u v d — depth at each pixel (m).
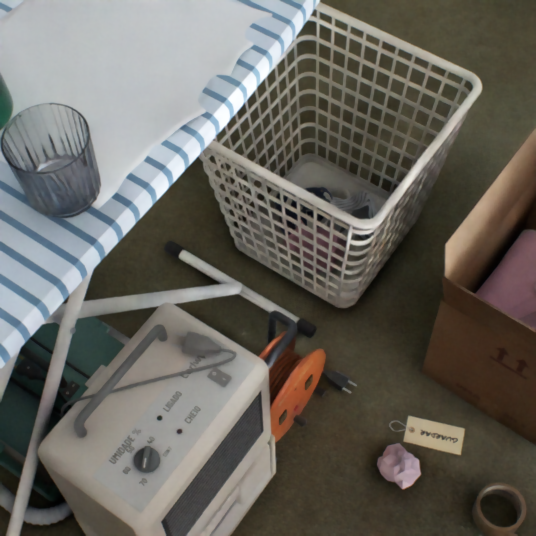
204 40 1.154
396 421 1.815
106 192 1.033
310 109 2.044
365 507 1.726
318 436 1.802
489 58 2.323
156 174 1.045
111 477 1.257
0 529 1.717
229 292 1.898
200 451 1.280
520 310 1.742
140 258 2.026
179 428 1.292
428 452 1.781
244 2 1.190
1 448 1.605
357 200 2.030
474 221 1.572
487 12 2.409
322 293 1.968
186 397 1.317
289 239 1.800
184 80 1.119
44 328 1.704
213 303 1.963
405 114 2.231
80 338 1.692
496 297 1.765
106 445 1.281
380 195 2.095
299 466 1.771
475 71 2.300
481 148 2.171
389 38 1.784
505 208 1.684
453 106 1.804
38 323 0.967
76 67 1.134
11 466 1.716
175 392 1.321
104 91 1.112
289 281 1.989
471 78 1.727
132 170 1.049
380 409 1.829
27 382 1.619
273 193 2.089
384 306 1.952
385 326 1.927
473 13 2.408
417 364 1.880
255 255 2.002
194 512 1.387
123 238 2.055
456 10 2.415
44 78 1.125
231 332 1.926
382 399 1.841
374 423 1.814
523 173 1.682
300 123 2.222
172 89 1.111
